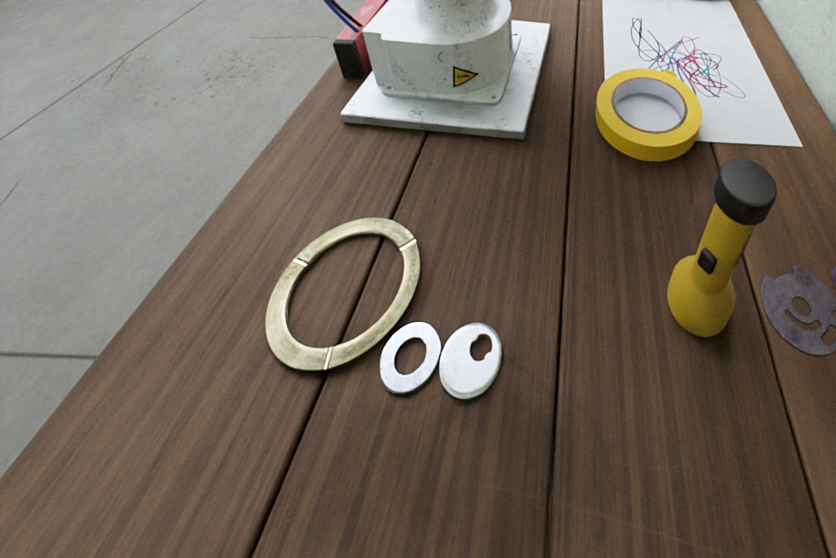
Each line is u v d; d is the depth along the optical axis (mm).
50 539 212
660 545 222
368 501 229
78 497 223
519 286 322
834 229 377
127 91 1576
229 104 1556
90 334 970
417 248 334
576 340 295
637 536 225
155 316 291
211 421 250
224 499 226
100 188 1259
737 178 241
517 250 344
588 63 544
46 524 215
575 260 340
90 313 1003
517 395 269
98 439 241
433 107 447
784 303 323
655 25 625
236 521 220
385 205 368
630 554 219
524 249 345
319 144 416
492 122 435
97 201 1226
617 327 303
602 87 475
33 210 1193
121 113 1491
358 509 226
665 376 282
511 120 439
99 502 222
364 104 444
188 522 219
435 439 250
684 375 283
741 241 253
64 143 1377
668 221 373
